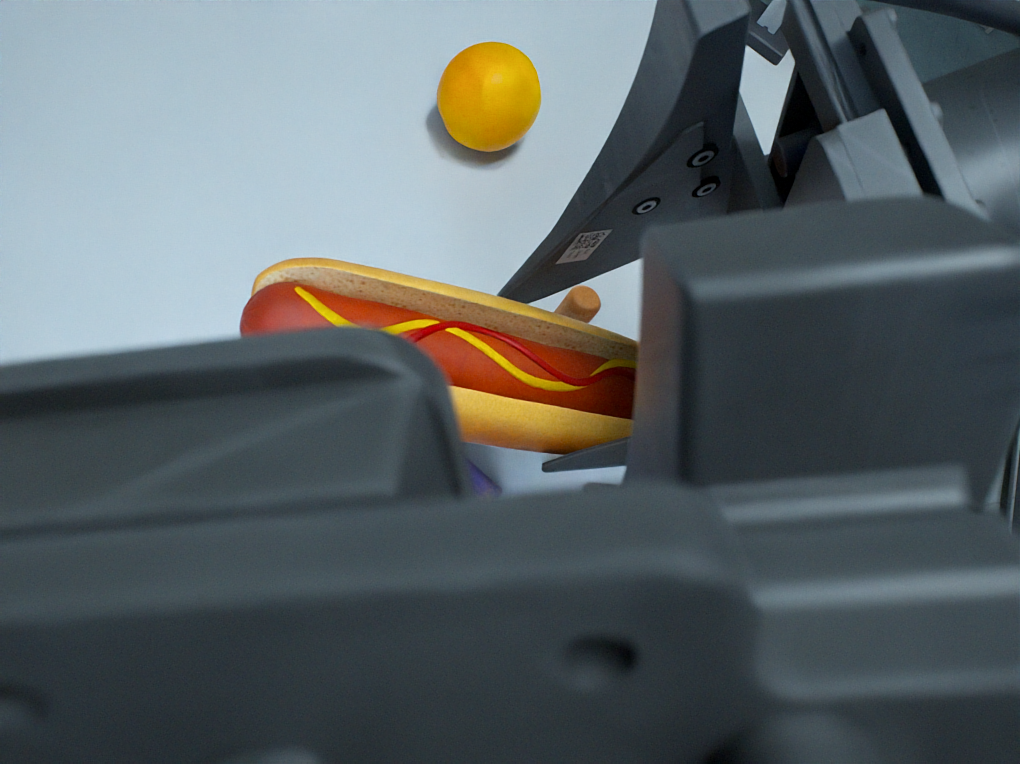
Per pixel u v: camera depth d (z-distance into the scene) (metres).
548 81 0.483
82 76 0.358
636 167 0.151
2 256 0.304
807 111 0.154
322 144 0.391
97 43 0.370
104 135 0.347
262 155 0.374
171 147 0.357
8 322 0.293
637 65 0.527
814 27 0.114
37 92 0.345
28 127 0.335
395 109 0.422
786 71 0.596
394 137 0.412
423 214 0.393
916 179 0.103
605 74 0.509
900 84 0.101
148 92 0.367
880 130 0.102
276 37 0.415
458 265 0.385
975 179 0.116
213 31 0.401
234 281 0.335
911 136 0.101
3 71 0.344
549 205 0.430
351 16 0.445
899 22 2.385
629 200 0.165
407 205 0.392
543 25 0.510
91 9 0.379
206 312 0.324
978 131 0.117
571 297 0.322
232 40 0.403
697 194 0.174
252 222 0.353
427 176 0.407
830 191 0.106
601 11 0.543
